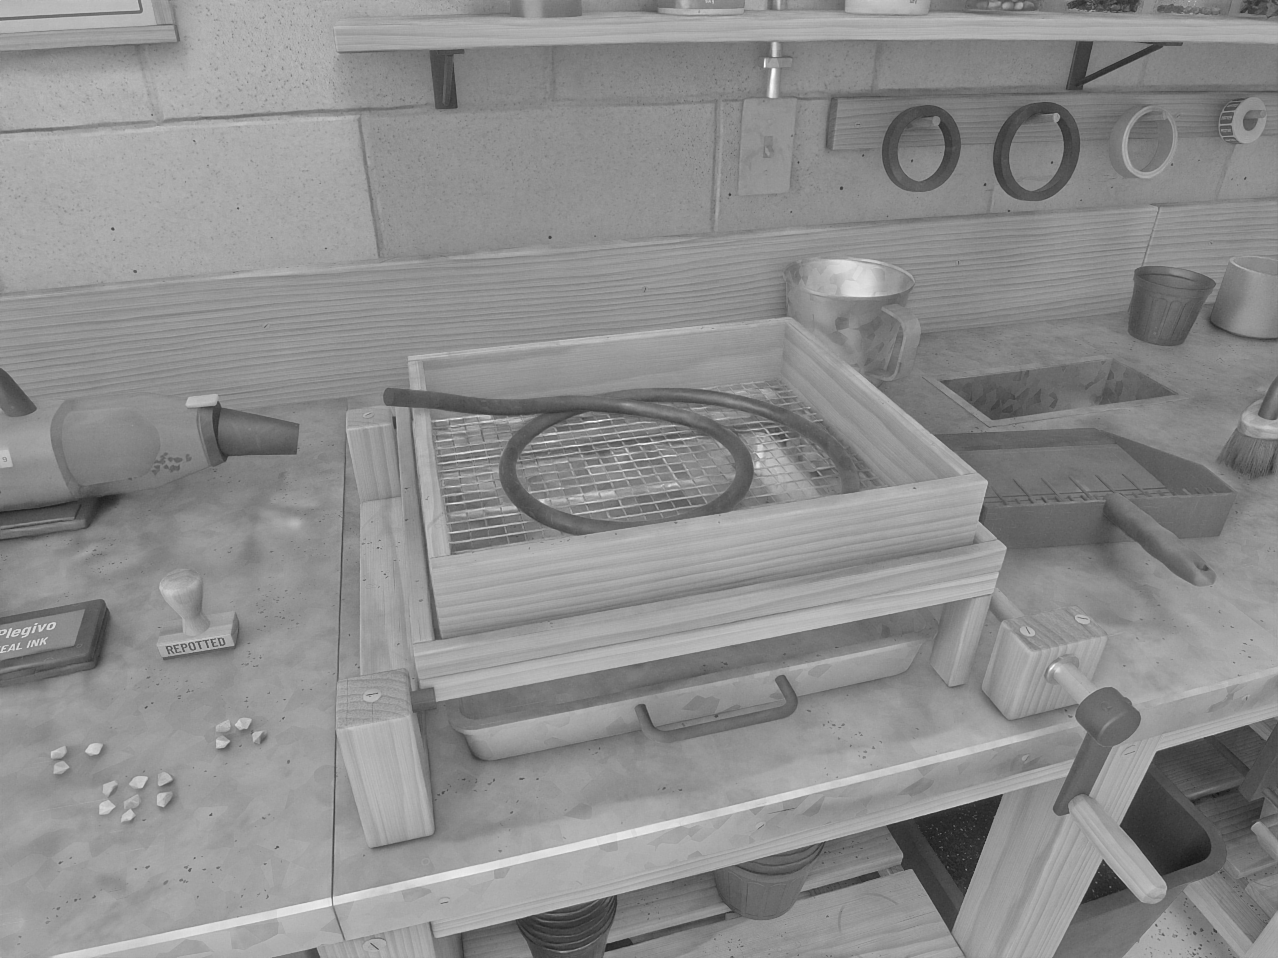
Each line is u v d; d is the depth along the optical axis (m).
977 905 0.834
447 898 0.490
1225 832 1.353
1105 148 1.151
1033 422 0.964
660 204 1.030
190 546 0.759
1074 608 0.582
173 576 0.613
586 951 0.803
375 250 0.969
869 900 0.920
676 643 0.510
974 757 0.563
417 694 0.470
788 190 1.056
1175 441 0.926
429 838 0.505
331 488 0.844
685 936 0.886
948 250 1.140
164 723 0.580
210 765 0.550
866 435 0.652
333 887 0.477
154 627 0.666
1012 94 1.057
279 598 0.697
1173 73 1.119
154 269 0.915
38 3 0.762
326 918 0.473
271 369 0.981
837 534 0.519
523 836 0.506
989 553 0.544
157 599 0.695
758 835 0.542
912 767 0.550
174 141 0.858
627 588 0.496
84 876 0.479
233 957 0.469
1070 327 1.220
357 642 0.652
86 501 0.802
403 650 0.602
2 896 0.467
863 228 1.090
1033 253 1.179
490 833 0.508
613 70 0.937
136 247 0.899
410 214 0.959
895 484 0.620
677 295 1.070
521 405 0.676
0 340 0.886
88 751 0.552
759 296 1.101
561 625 0.483
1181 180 1.212
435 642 0.471
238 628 0.662
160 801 0.519
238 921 0.458
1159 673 0.620
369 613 0.636
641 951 0.873
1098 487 0.837
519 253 0.990
